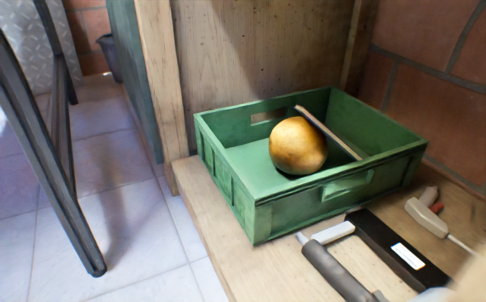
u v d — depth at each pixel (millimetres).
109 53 1322
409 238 534
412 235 539
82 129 1085
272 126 771
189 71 648
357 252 512
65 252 654
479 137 611
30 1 1196
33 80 1303
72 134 1058
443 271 477
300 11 680
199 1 579
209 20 607
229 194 596
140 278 605
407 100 749
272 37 687
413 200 580
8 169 897
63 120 692
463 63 602
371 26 761
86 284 592
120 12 637
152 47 568
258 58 701
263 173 668
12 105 373
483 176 624
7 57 344
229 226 561
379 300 410
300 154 582
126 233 699
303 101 768
